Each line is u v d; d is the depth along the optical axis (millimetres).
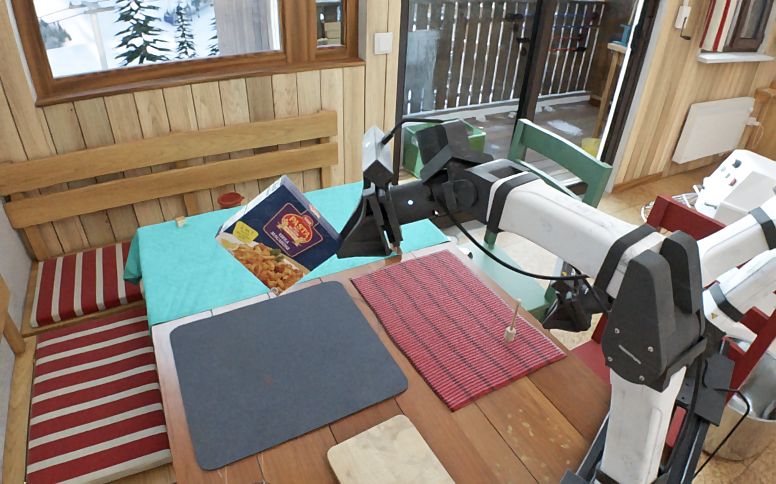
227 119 1702
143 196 1652
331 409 828
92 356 1220
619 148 3030
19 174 1408
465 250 1545
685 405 788
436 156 599
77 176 1504
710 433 1485
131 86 1495
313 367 906
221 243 639
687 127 3139
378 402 846
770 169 1455
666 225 1150
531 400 860
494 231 538
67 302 1389
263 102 1733
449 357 941
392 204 608
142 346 1263
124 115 1525
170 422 793
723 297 745
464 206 560
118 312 1439
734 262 698
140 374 1181
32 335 1334
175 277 1123
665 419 445
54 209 1520
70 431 1020
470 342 977
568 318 873
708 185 1616
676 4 2501
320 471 733
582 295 830
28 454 962
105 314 1420
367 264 1195
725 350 914
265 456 751
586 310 829
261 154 1792
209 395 842
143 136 1594
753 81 3390
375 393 860
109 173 1552
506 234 2703
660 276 378
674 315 394
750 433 1395
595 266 442
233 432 781
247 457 748
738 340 1661
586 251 448
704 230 1071
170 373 883
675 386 434
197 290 1087
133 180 1605
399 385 877
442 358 937
